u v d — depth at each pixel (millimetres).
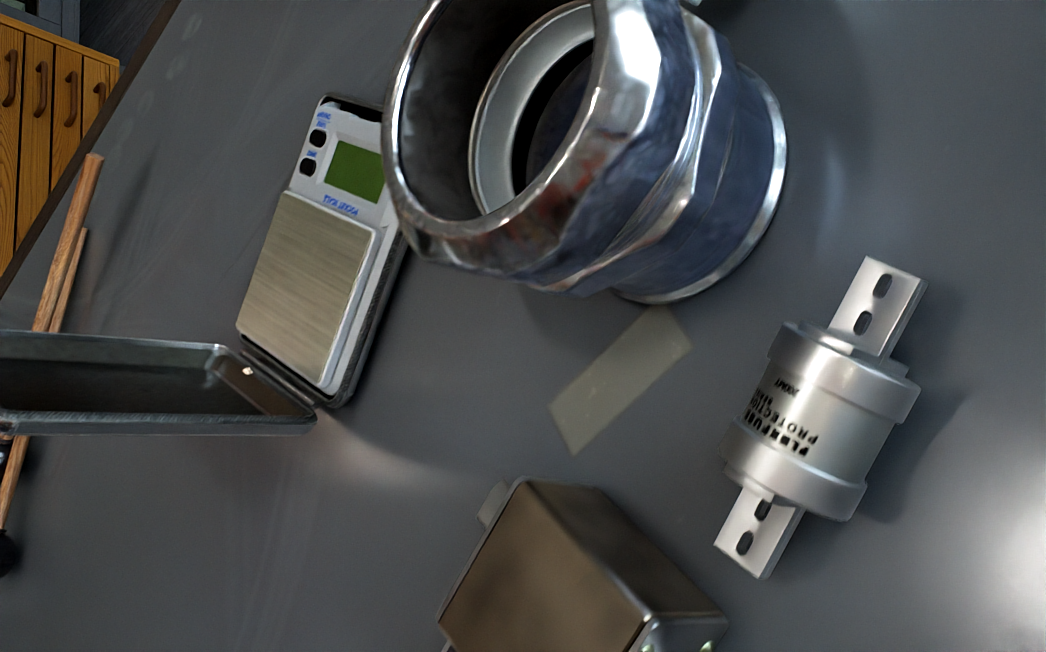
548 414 271
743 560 203
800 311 224
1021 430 187
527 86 248
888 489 203
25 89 2251
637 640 203
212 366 365
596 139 185
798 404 189
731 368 234
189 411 317
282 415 331
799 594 211
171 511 402
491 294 296
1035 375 188
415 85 232
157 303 447
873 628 199
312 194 354
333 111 355
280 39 417
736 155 220
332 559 324
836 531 208
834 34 232
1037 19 200
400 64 229
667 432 243
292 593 335
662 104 186
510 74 245
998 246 197
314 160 360
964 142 206
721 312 239
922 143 212
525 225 193
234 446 379
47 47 2342
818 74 233
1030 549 182
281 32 417
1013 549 184
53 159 2228
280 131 402
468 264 207
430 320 313
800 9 240
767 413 194
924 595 194
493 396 287
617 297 262
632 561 222
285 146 396
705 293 243
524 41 240
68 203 546
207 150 443
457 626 238
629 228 209
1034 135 196
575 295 228
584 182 187
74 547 457
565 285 224
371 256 322
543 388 274
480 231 199
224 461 382
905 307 190
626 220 198
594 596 211
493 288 296
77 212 465
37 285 554
